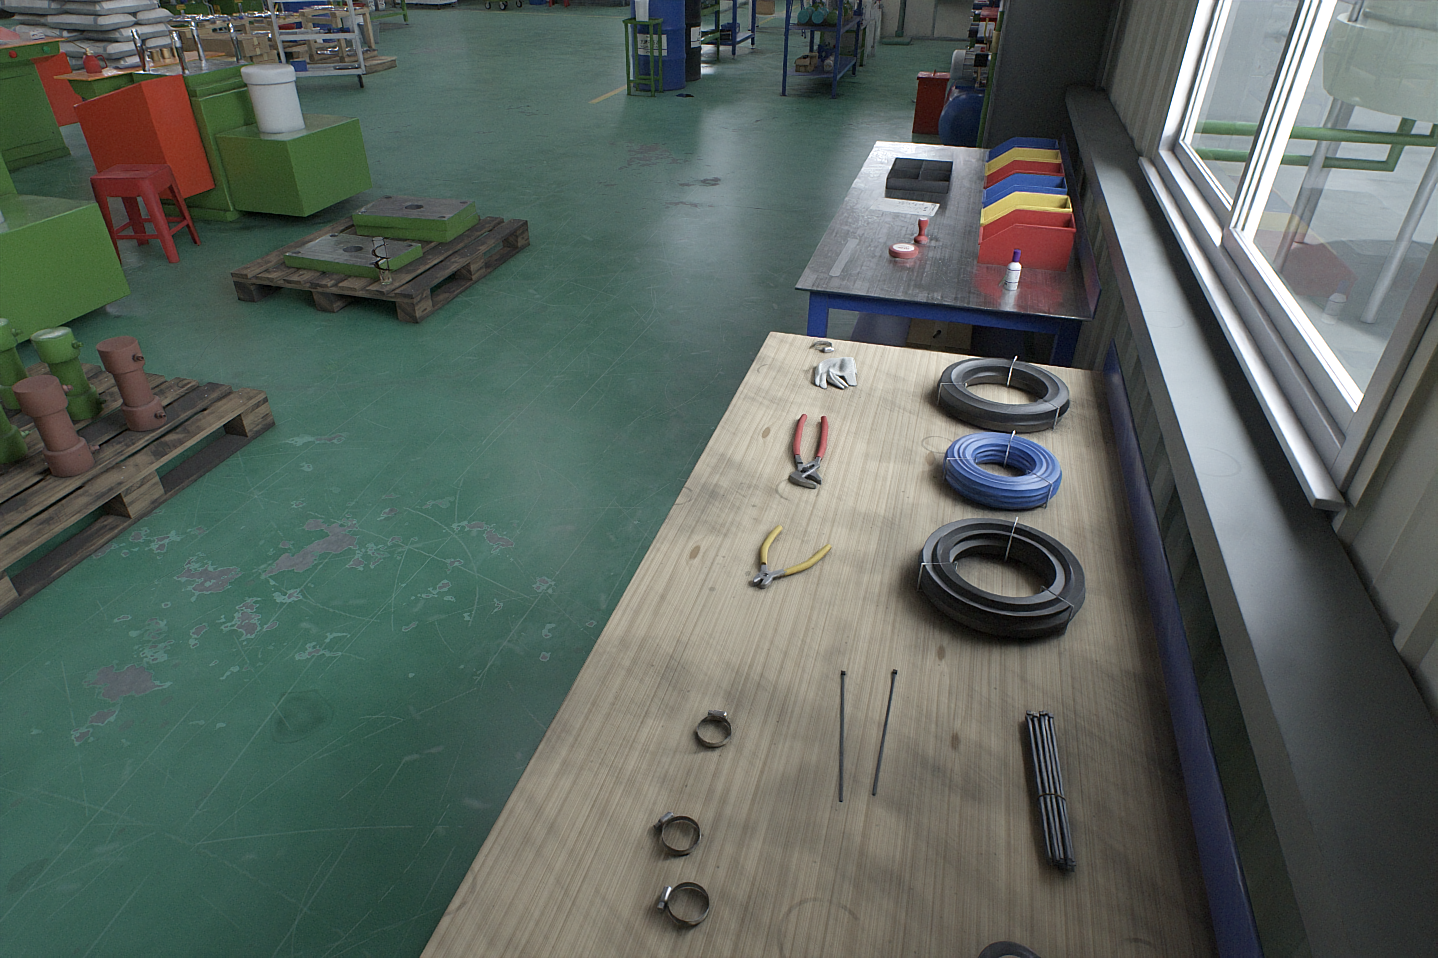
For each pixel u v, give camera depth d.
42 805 1.934
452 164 6.642
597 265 4.834
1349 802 0.791
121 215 5.501
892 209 2.934
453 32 13.220
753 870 0.926
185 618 2.439
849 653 1.195
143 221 4.962
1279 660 0.939
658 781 1.018
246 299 4.345
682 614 1.257
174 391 3.247
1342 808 0.785
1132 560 1.371
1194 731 1.018
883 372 1.913
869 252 2.572
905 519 1.457
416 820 1.912
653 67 8.875
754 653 1.193
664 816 0.965
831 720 1.097
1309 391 1.267
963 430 1.706
